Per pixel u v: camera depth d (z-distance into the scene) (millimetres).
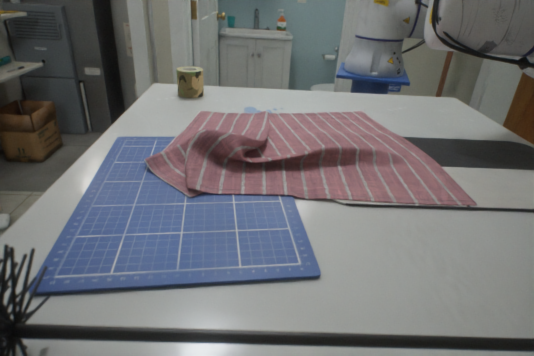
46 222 344
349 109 717
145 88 1931
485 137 622
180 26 1795
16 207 2059
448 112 739
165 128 572
